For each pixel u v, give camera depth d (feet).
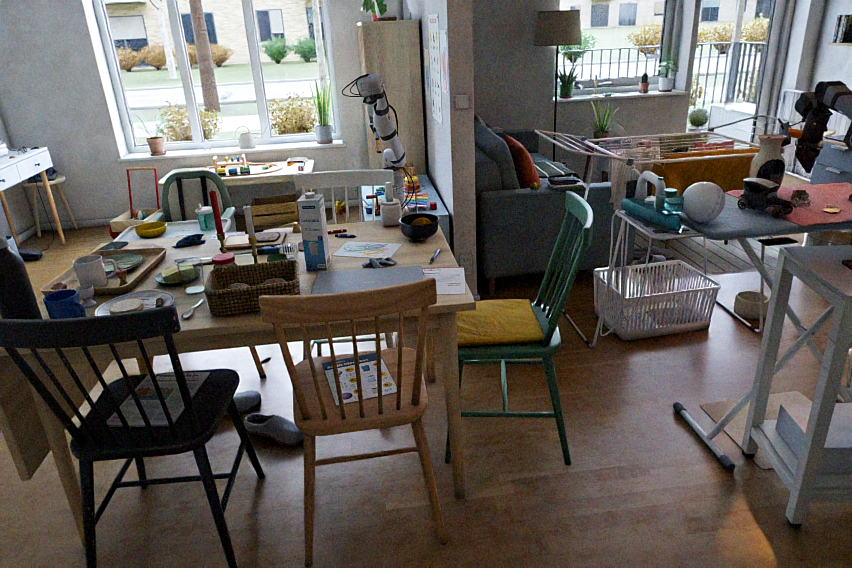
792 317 7.080
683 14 17.448
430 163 13.102
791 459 6.323
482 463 7.238
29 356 5.432
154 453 5.396
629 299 9.412
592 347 9.524
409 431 7.865
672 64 17.769
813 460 5.768
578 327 10.272
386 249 7.043
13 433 5.563
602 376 8.855
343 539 6.262
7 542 6.425
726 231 5.757
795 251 6.053
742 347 9.434
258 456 7.538
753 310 10.142
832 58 17.218
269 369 9.452
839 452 5.986
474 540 6.174
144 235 8.085
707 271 12.172
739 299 10.267
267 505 6.756
